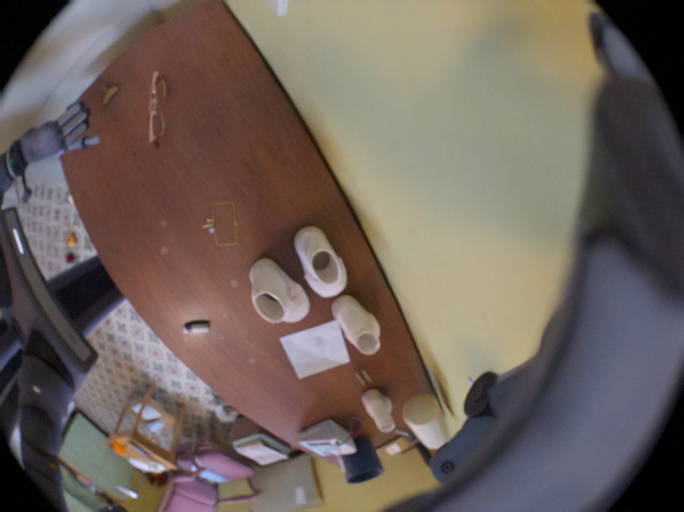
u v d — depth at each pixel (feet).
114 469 3.205
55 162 1.021
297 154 1.087
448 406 1.791
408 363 1.719
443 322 0.916
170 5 0.593
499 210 0.337
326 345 1.465
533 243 0.291
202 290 1.174
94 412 3.979
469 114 0.271
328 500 4.049
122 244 0.970
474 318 0.630
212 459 3.683
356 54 0.385
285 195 1.138
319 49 0.480
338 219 1.239
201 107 0.883
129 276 1.030
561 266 0.245
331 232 1.252
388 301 1.475
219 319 1.246
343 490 4.238
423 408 1.466
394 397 1.833
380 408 1.527
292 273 1.269
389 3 0.200
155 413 3.767
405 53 0.280
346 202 1.335
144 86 0.724
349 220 1.255
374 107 0.493
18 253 0.437
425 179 0.507
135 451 2.463
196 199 1.030
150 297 1.101
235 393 1.434
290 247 1.224
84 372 0.736
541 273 0.297
